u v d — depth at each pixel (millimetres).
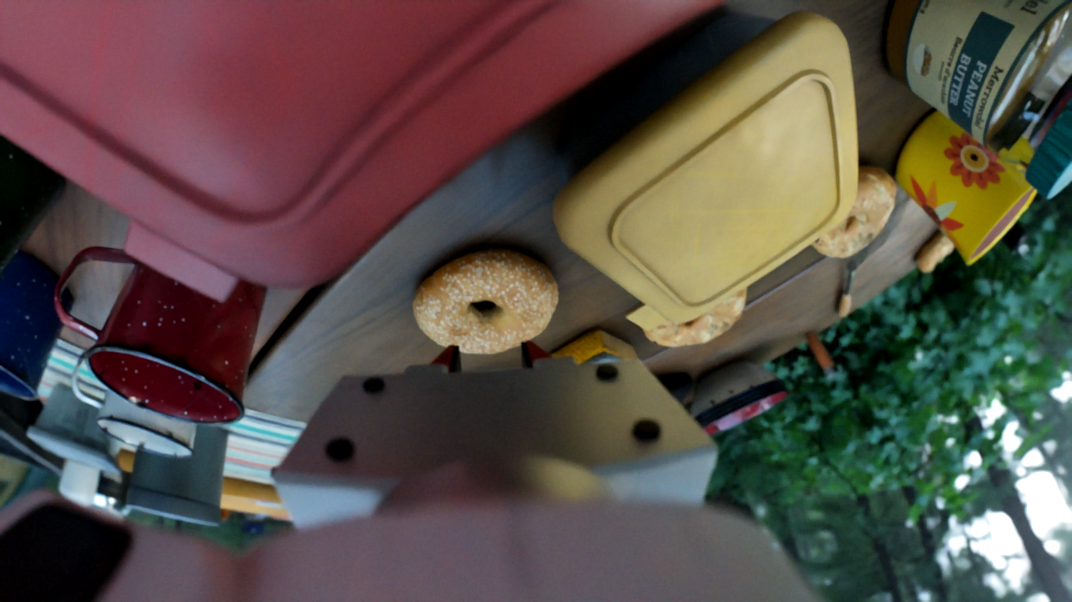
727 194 124
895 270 368
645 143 104
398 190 61
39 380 106
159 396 139
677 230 136
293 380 281
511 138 150
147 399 132
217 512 292
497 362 311
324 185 54
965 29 62
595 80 134
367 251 186
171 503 237
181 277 63
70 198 99
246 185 52
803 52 79
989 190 113
